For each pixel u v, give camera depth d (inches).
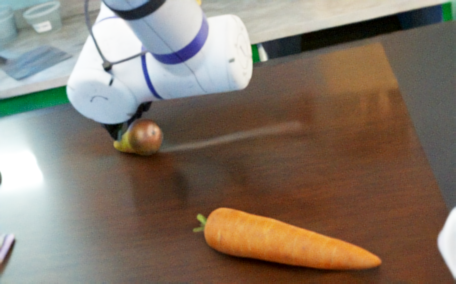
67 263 36.43
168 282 32.63
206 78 30.99
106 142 48.88
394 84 44.71
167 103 52.22
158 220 37.77
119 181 43.08
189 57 29.80
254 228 31.33
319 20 55.23
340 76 48.08
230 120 46.58
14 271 37.13
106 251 36.44
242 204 36.92
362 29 72.84
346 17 54.90
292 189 36.89
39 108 63.28
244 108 47.68
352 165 37.40
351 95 44.98
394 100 42.75
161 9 26.56
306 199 35.69
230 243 31.83
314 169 38.09
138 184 42.06
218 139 44.54
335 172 37.24
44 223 40.92
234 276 31.70
